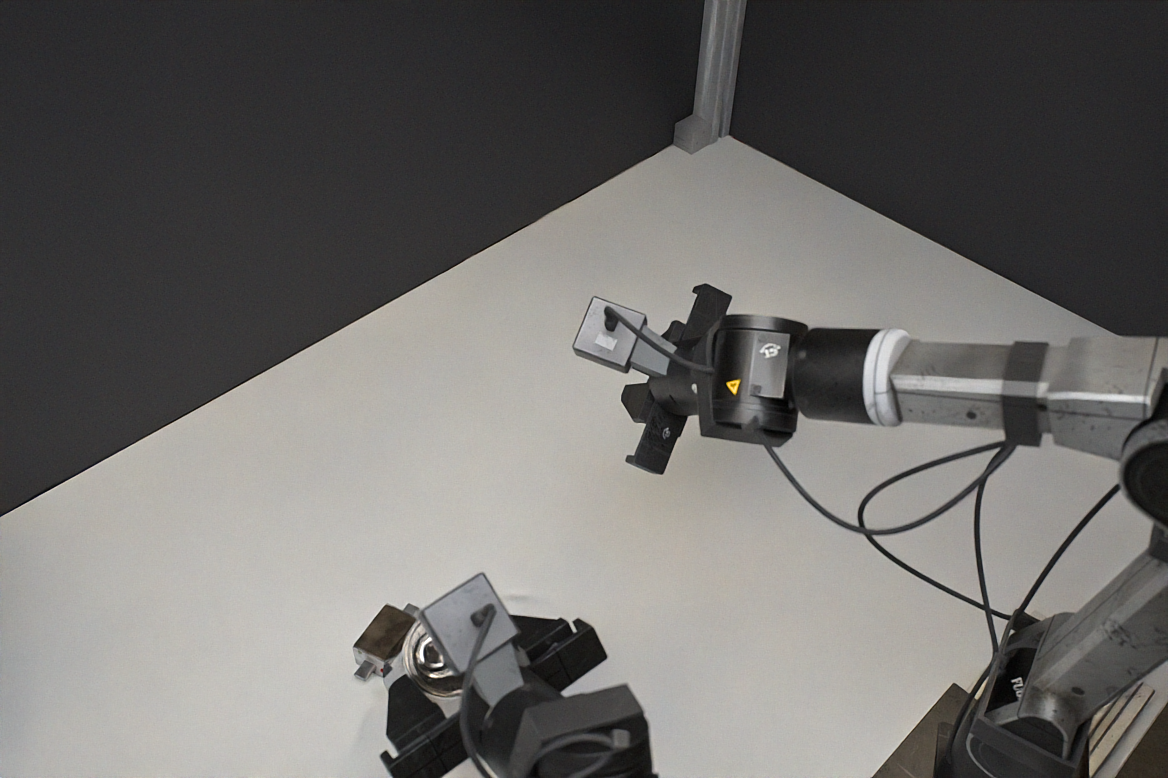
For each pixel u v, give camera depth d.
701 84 1.505
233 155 1.030
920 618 0.996
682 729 0.913
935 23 1.250
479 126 1.248
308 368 1.211
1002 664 0.761
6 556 1.025
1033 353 0.592
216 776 0.877
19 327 0.967
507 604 0.997
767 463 1.125
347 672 0.945
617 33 1.337
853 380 0.632
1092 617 0.671
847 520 1.074
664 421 0.820
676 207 1.442
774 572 1.028
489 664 0.613
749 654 0.965
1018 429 0.589
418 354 1.231
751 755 0.898
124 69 0.911
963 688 0.947
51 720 0.910
